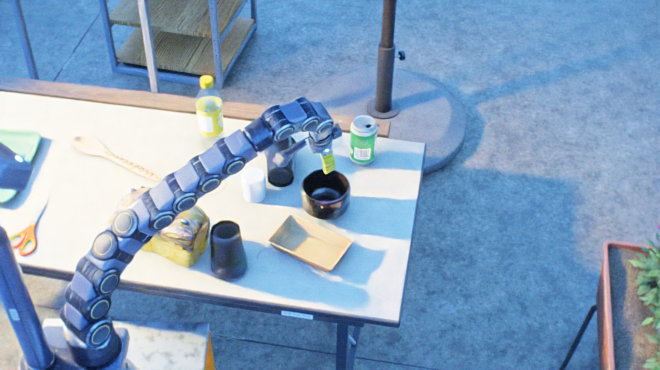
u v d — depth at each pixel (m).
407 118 3.306
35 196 2.117
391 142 2.269
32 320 1.565
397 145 2.260
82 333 1.611
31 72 2.994
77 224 2.049
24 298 1.521
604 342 2.049
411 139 3.218
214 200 2.111
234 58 3.651
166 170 2.187
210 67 3.569
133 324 1.985
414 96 3.404
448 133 3.255
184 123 2.321
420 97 3.400
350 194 2.032
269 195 2.124
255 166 2.199
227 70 3.590
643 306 2.043
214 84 3.552
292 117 1.575
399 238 2.023
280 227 2.008
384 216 2.075
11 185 1.340
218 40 3.401
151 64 2.823
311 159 2.219
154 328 1.978
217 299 1.908
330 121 1.647
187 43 3.695
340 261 1.971
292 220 2.037
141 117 2.339
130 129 2.302
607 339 2.003
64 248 1.994
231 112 2.802
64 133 2.290
